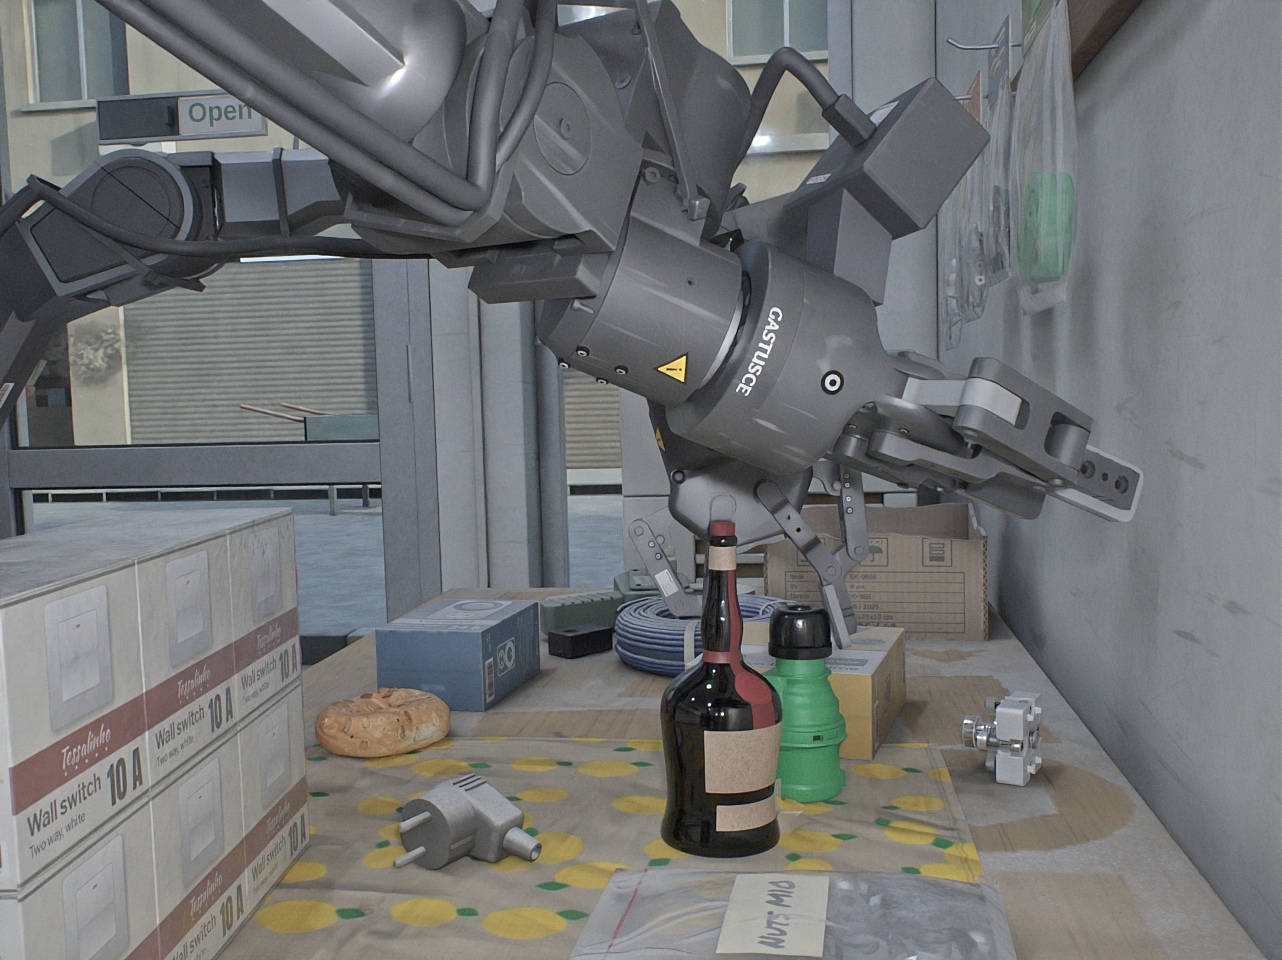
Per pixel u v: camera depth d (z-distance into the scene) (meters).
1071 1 0.838
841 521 0.694
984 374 0.392
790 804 0.669
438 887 0.572
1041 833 0.622
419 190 0.308
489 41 0.317
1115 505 0.448
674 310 0.396
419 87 0.310
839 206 0.436
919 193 0.422
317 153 0.652
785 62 0.430
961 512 1.325
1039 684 0.923
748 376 0.399
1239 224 0.564
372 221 0.347
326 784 0.729
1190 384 0.642
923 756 0.752
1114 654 0.818
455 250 0.394
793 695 0.674
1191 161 0.635
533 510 2.143
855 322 0.412
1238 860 0.579
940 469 0.440
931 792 0.686
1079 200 0.905
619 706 0.892
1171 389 0.677
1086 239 0.884
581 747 0.790
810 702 0.672
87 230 0.625
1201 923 0.515
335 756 0.785
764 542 0.678
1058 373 0.994
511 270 0.384
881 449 0.434
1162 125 0.686
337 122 0.278
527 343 2.118
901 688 0.862
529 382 2.128
